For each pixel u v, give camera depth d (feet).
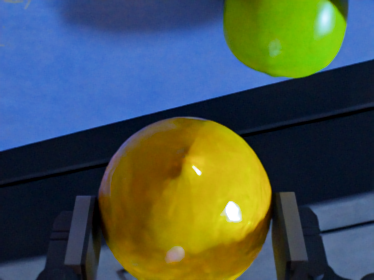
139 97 1.636
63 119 1.675
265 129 2.480
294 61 1.231
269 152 2.416
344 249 2.492
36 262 2.404
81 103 1.634
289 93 2.526
